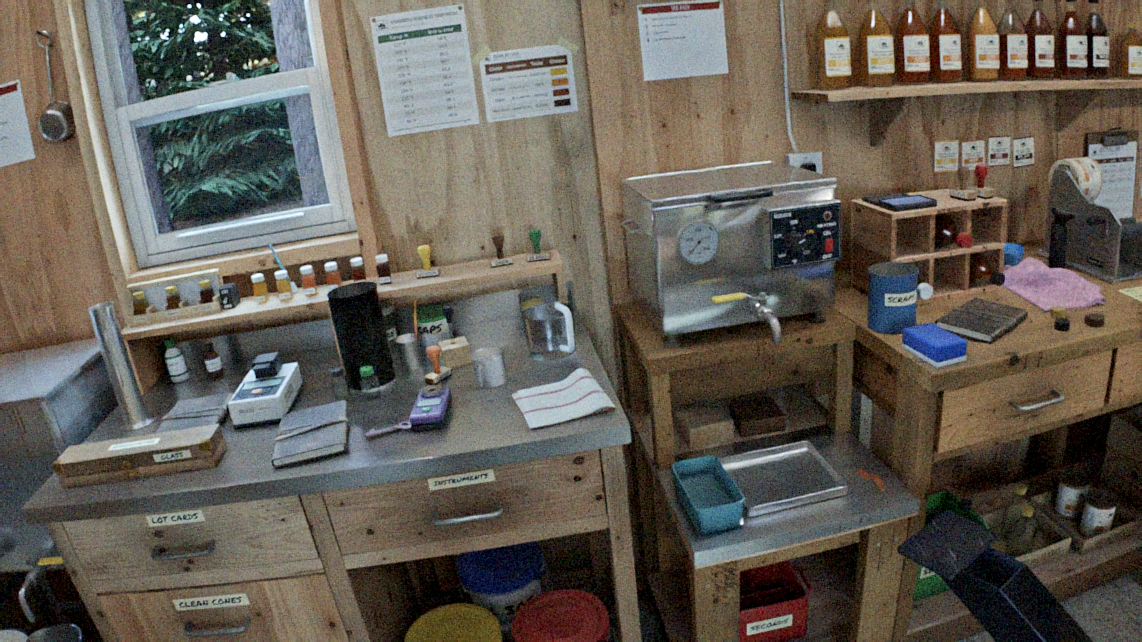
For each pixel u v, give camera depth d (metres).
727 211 1.340
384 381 1.395
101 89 1.468
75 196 1.547
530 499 1.198
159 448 1.118
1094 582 1.626
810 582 1.760
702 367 1.441
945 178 1.751
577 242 1.772
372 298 1.351
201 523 1.127
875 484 1.324
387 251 1.711
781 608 1.538
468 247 1.737
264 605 1.195
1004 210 1.451
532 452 1.137
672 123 1.612
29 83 1.443
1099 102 1.749
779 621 1.550
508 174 1.696
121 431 1.318
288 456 1.122
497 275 1.523
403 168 1.655
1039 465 2.090
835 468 1.398
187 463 1.132
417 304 1.763
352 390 1.395
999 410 1.237
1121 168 1.806
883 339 1.338
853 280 1.631
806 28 1.583
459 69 1.602
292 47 5.741
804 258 1.356
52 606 1.741
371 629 1.278
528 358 1.462
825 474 1.378
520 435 1.153
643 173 1.639
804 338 1.426
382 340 1.382
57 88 1.461
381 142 1.629
